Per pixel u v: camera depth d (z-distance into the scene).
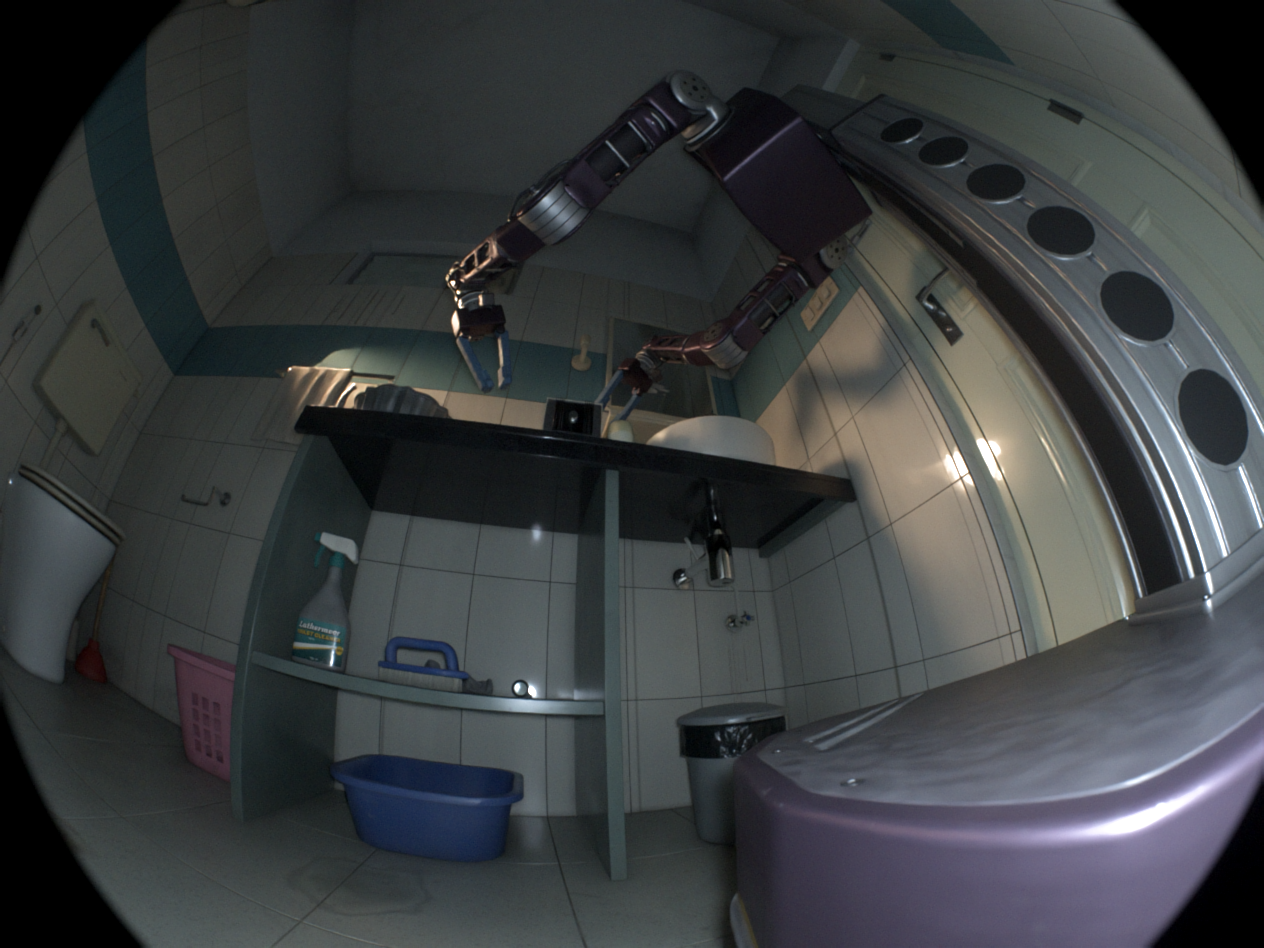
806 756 0.155
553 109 1.568
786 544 1.127
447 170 1.800
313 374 0.954
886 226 0.822
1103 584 0.326
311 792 0.462
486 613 0.902
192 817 0.158
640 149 0.481
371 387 0.684
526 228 0.495
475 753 0.729
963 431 0.645
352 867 0.275
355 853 0.317
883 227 0.830
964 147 0.205
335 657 0.497
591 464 0.709
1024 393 0.501
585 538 0.912
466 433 0.655
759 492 0.905
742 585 1.152
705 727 0.624
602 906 0.319
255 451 0.855
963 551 0.575
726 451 0.852
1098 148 0.188
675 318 1.732
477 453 0.728
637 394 1.084
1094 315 0.128
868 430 0.854
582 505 0.929
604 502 0.714
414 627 0.825
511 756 0.751
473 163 1.798
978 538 0.547
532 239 0.515
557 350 1.407
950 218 0.243
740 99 0.473
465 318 0.664
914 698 0.286
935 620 0.609
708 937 0.240
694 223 2.322
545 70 1.335
